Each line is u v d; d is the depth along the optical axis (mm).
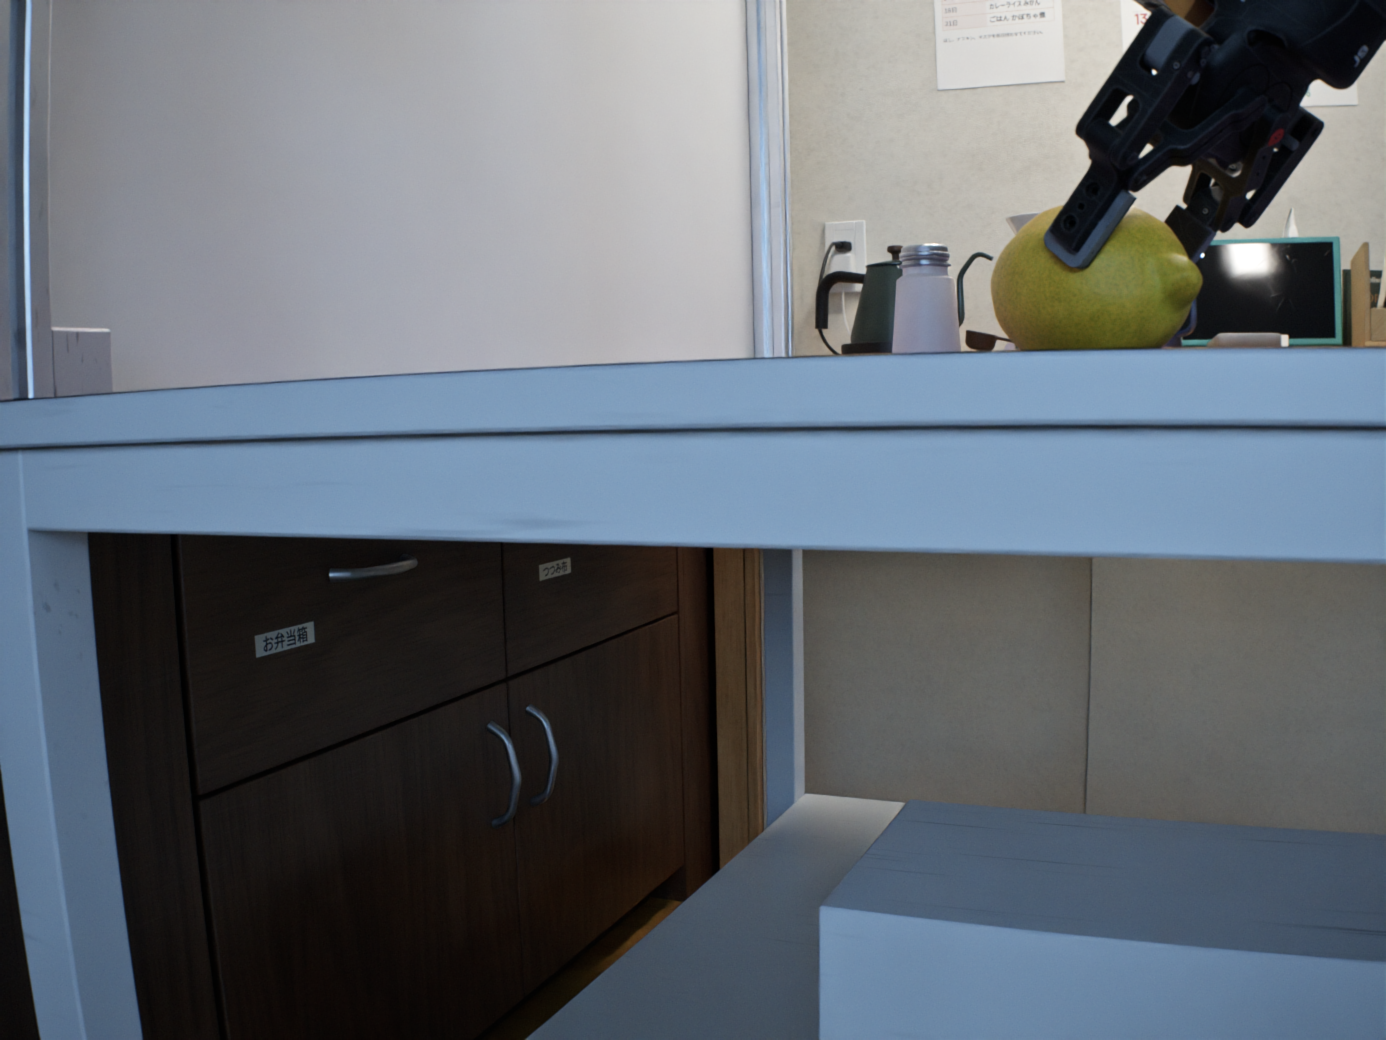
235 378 744
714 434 407
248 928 987
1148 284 488
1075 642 1695
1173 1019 635
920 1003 693
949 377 365
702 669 1886
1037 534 369
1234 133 480
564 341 1118
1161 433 351
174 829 913
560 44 1093
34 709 561
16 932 773
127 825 869
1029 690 1727
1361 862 728
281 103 768
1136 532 357
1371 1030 593
